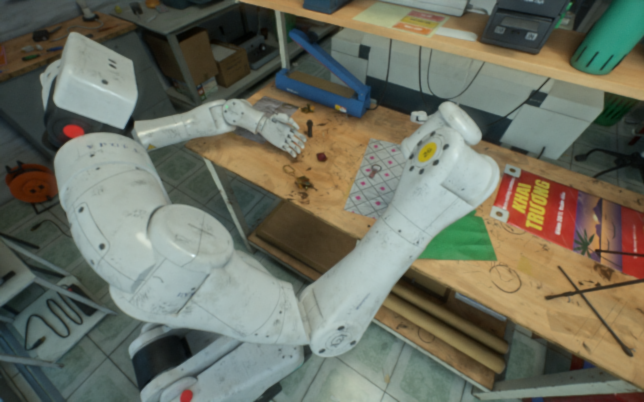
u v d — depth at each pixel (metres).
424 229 0.368
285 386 1.253
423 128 0.412
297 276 1.570
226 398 0.932
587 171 2.047
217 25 2.671
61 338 1.308
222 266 0.307
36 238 1.733
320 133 1.017
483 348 1.108
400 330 1.207
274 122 0.878
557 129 1.003
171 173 2.066
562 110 0.955
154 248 0.266
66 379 1.276
